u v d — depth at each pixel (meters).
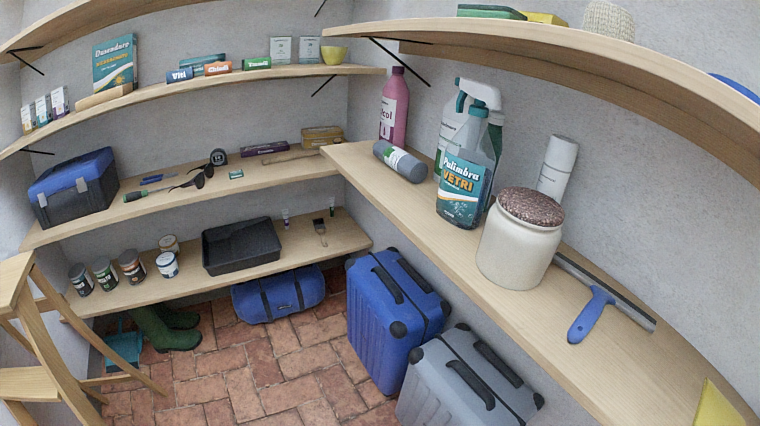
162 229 1.091
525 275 0.397
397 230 1.148
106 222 0.644
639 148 0.362
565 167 0.431
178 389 0.921
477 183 0.494
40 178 0.476
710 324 0.247
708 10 0.140
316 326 1.384
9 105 0.277
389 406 1.055
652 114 0.310
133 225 0.992
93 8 0.360
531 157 0.577
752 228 0.173
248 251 1.131
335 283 1.658
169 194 0.802
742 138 0.125
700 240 0.277
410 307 0.876
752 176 0.158
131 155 0.867
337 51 0.920
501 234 0.393
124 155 0.846
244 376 1.076
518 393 0.623
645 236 0.379
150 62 0.745
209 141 1.051
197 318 1.249
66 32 0.389
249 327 1.313
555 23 0.356
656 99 0.295
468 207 0.521
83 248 0.848
